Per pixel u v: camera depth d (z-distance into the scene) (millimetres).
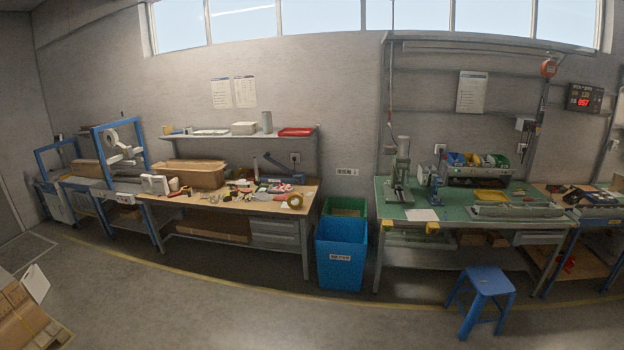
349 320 1676
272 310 1783
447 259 1934
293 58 2006
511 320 1472
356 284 1879
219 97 2269
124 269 2140
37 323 1205
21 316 1109
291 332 1600
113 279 1997
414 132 2033
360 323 1645
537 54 1339
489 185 1849
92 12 2175
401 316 1669
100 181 2459
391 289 1924
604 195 1521
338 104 2079
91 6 2149
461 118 1904
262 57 2052
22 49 2357
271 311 1774
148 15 2197
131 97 2482
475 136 1930
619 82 1400
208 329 1604
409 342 1464
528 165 1878
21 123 2521
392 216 1576
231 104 2272
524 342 1285
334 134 2186
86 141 2917
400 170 1741
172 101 2393
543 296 1562
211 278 2098
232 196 2044
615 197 1491
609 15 1285
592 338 1121
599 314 1267
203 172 2140
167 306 1773
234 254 2418
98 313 1612
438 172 2116
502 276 1389
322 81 2032
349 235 2084
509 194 1741
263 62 2067
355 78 1969
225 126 2376
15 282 1194
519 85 1695
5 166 2318
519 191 1748
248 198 2001
